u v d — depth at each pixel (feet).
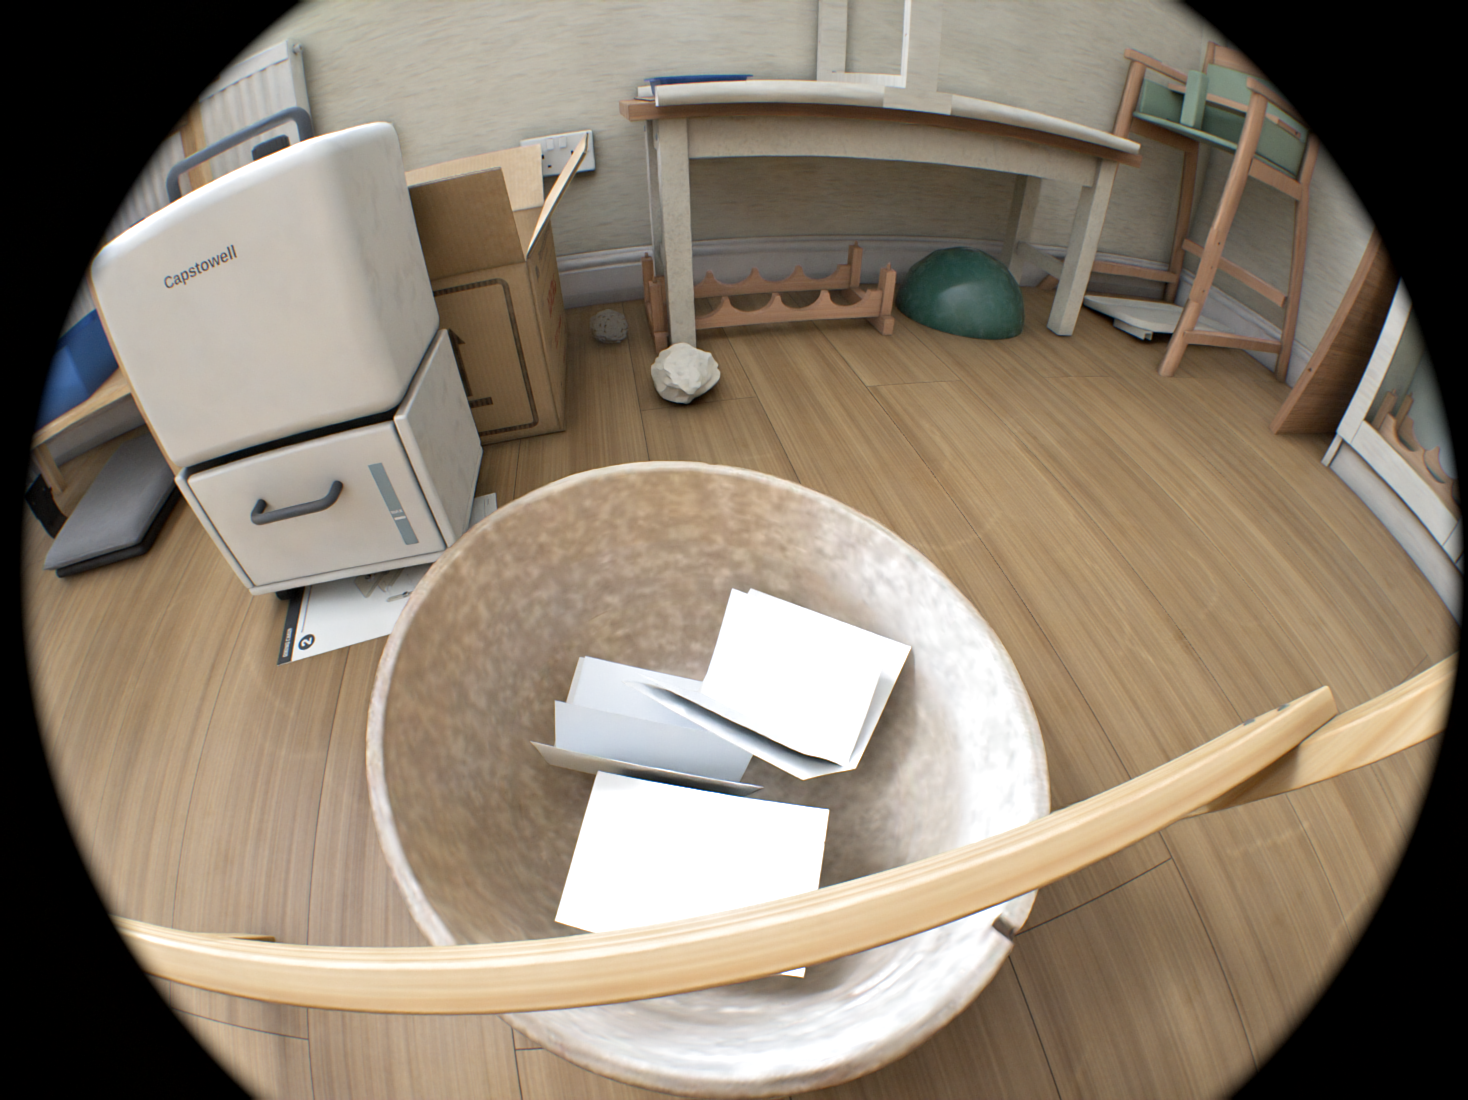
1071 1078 0.959
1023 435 2.829
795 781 1.526
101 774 1.363
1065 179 2.949
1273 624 1.926
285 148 1.034
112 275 0.911
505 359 2.461
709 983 0.443
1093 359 3.583
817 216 3.965
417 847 0.918
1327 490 2.652
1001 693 1.175
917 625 1.430
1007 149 2.780
